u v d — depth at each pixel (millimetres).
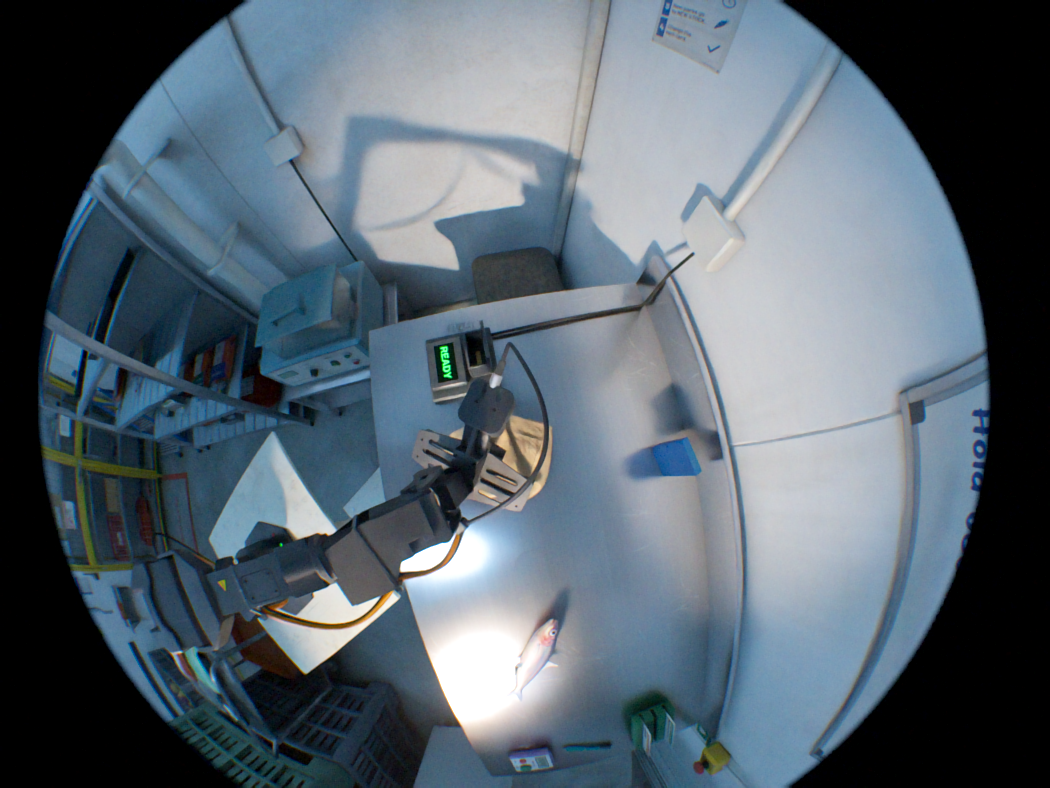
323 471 1342
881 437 127
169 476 1252
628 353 539
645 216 516
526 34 295
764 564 318
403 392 519
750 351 344
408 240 948
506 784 550
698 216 332
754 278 298
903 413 91
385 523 200
